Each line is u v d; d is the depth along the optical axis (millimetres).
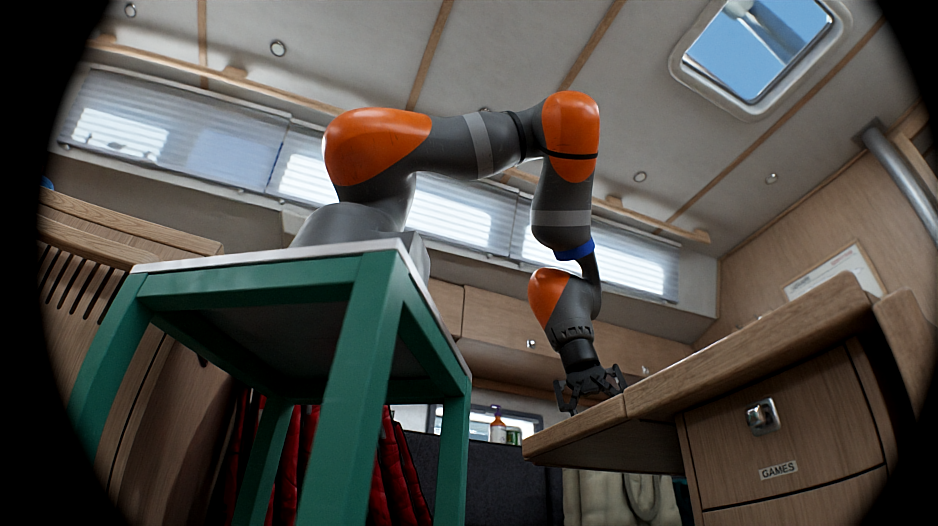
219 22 1321
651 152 1759
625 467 915
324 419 304
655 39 1366
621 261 2065
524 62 1456
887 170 1469
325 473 277
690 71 1459
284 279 407
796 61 1425
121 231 571
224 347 572
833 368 392
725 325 2184
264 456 629
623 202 2005
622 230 2119
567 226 839
